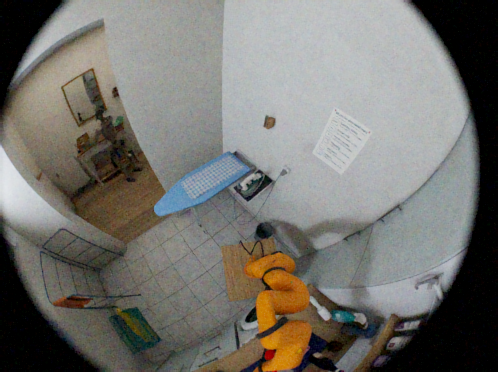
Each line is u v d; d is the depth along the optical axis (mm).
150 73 611
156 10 347
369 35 205
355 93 403
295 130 755
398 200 395
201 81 880
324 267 708
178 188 1005
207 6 480
